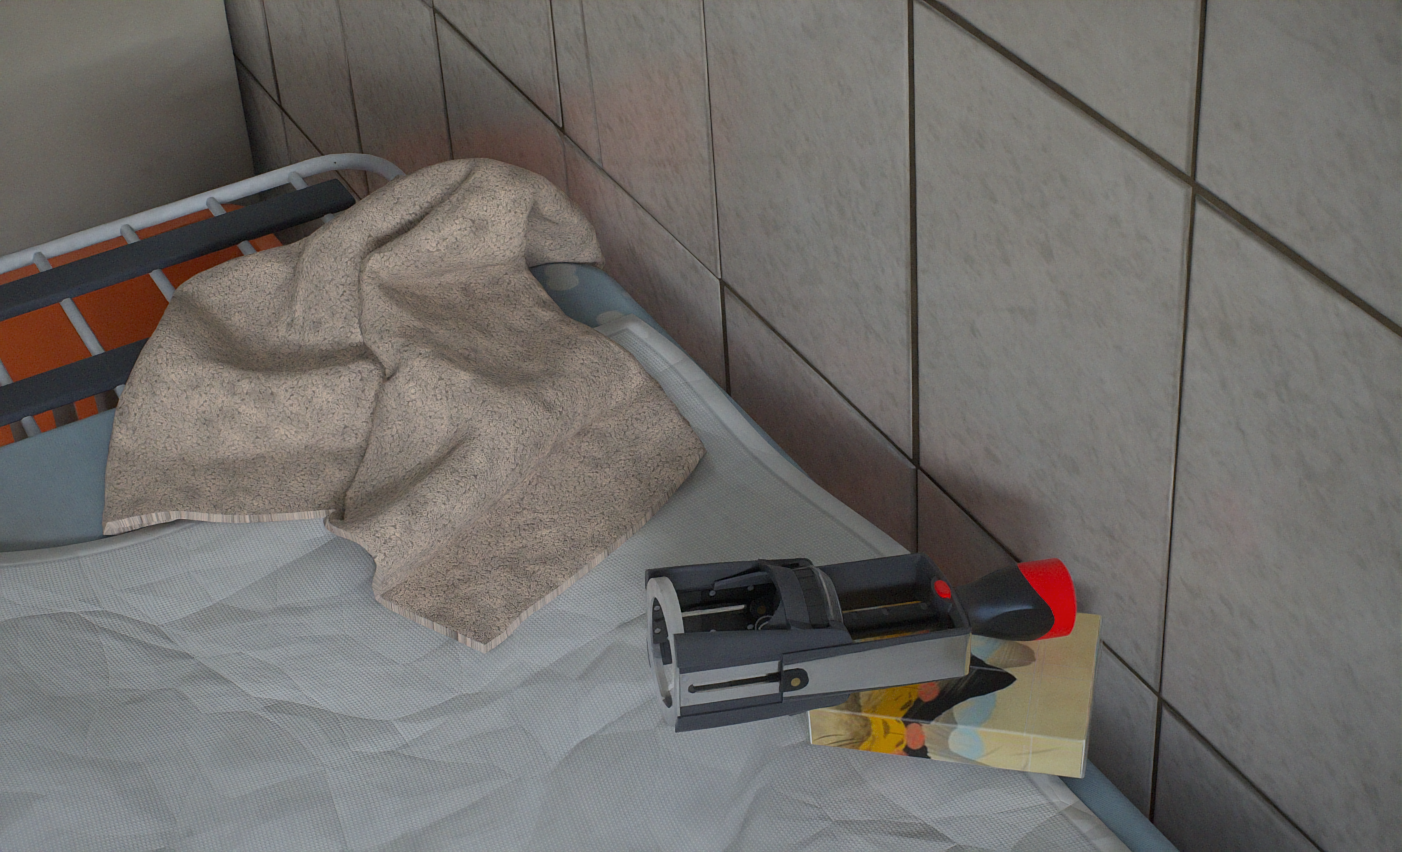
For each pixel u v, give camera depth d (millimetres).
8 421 1063
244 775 859
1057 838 809
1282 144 703
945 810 823
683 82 1065
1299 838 818
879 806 827
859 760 845
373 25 1433
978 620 831
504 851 823
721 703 807
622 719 870
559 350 1006
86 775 850
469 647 906
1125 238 793
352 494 959
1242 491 780
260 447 1000
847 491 1052
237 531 967
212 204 1197
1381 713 751
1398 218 667
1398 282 676
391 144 1480
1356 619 747
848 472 1045
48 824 831
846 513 951
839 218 974
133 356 1091
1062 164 813
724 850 817
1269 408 752
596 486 968
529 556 939
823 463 1065
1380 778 763
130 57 1686
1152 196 771
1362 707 760
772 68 983
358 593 934
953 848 809
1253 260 734
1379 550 725
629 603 919
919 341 948
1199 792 868
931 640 810
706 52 1037
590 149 1189
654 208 1141
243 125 1753
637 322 1063
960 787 831
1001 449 917
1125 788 917
